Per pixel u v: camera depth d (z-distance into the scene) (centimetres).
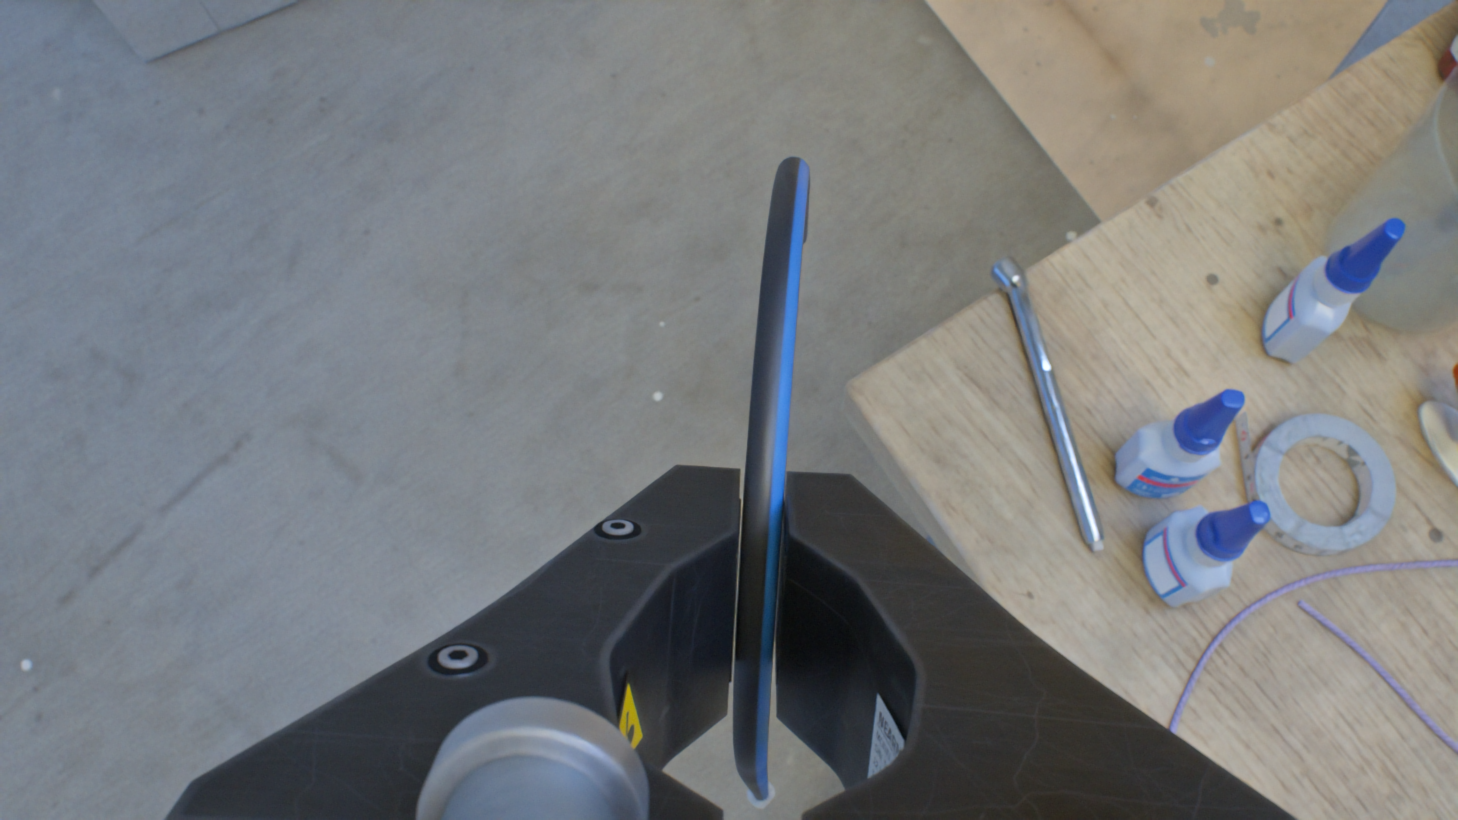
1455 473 58.3
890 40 165.0
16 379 151.0
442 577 144.0
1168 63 164.0
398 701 11.0
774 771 137.7
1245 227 62.4
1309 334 56.8
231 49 164.6
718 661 15.2
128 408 150.0
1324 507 58.2
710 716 15.3
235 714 139.4
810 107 162.1
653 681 13.7
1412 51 65.4
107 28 165.5
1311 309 55.8
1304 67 163.9
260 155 160.0
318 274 155.1
